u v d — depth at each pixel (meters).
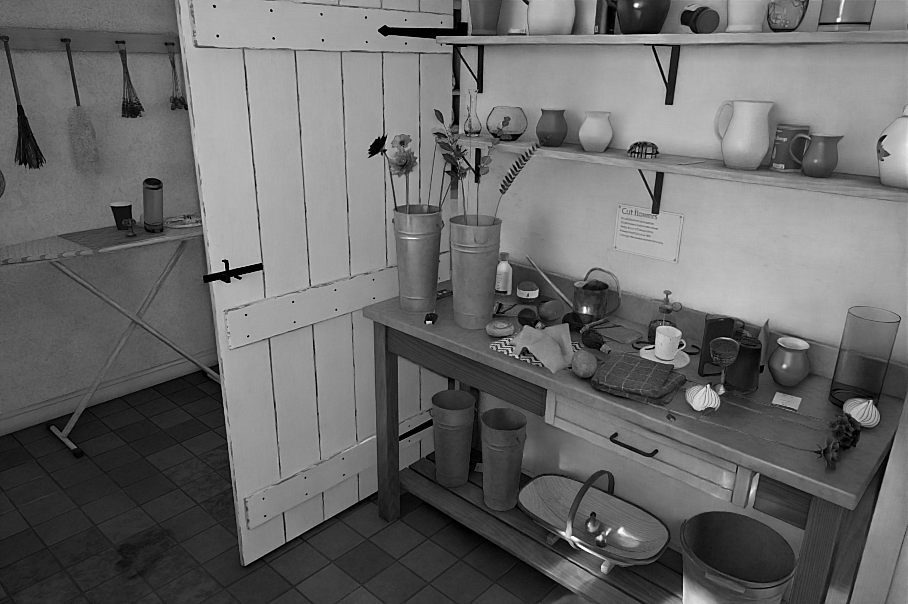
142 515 2.604
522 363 1.903
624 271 2.217
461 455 2.500
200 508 2.647
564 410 1.842
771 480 1.507
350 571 2.339
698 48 1.888
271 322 2.138
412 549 2.449
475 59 2.417
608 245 2.234
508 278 2.419
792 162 1.712
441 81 2.442
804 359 1.767
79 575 2.309
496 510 2.424
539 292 2.453
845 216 1.744
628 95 2.059
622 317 2.242
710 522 2.014
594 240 2.266
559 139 2.122
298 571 2.336
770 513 1.528
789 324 1.904
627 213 2.156
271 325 2.141
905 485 1.287
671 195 2.044
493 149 2.138
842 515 1.414
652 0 1.786
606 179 2.179
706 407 1.652
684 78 1.933
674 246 2.075
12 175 2.905
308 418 2.381
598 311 2.173
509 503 2.418
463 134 2.429
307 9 1.960
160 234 3.037
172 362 3.655
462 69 2.468
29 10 2.811
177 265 3.544
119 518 2.587
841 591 1.923
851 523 1.856
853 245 1.748
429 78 2.396
